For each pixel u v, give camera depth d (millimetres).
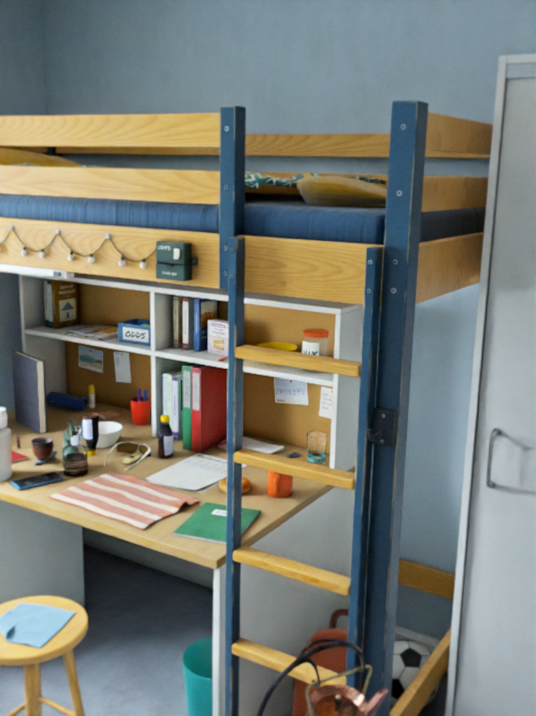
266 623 2389
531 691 2067
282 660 1986
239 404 1919
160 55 3051
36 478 2594
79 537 3153
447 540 2805
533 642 2039
